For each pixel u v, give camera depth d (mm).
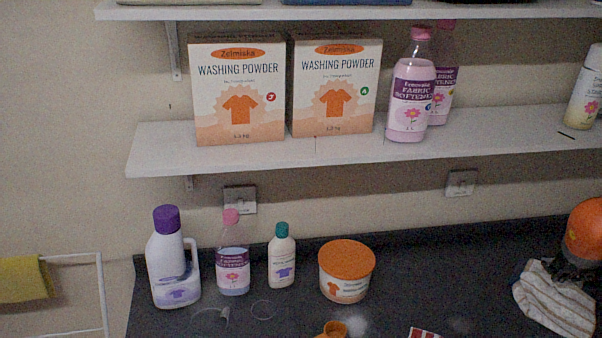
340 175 1258
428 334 1129
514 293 1248
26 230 1160
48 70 974
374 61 971
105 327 1157
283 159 939
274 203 1264
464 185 1341
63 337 1367
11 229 1150
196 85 903
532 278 1257
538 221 1480
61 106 1017
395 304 1217
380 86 1142
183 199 1201
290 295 1231
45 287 1130
